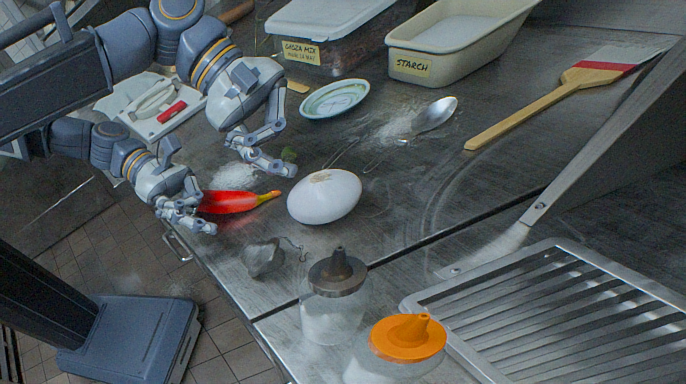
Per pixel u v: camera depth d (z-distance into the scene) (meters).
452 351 0.275
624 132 0.186
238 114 0.339
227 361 1.199
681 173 0.230
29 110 0.361
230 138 0.354
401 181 0.366
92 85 0.348
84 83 0.345
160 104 0.694
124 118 0.798
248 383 1.123
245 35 0.667
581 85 0.286
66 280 1.963
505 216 0.294
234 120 0.345
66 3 0.937
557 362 0.237
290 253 0.419
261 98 0.327
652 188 0.238
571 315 0.232
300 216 0.392
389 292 0.334
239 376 1.151
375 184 0.384
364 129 0.406
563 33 0.314
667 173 0.235
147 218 1.761
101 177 1.788
